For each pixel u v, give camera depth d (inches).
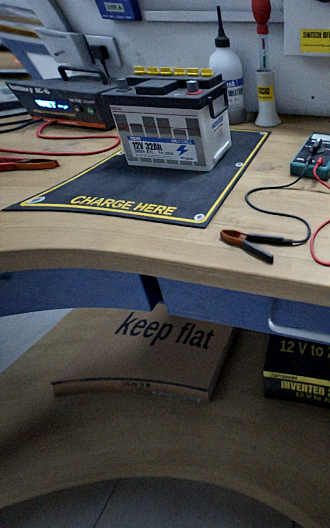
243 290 14.05
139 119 20.11
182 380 30.43
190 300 17.94
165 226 16.21
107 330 35.11
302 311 16.37
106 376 31.77
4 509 35.86
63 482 30.11
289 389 29.63
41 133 28.02
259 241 15.04
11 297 19.84
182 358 31.90
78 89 27.43
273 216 16.99
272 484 27.50
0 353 45.27
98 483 34.81
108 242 15.11
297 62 30.39
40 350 37.11
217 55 27.65
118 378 31.58
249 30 29.81
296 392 29.69
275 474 27.74
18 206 17.96
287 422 29.44
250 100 33.35
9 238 15.96
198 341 33.21
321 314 16.18
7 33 89.29
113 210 17.22
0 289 19.51
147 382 31.18
